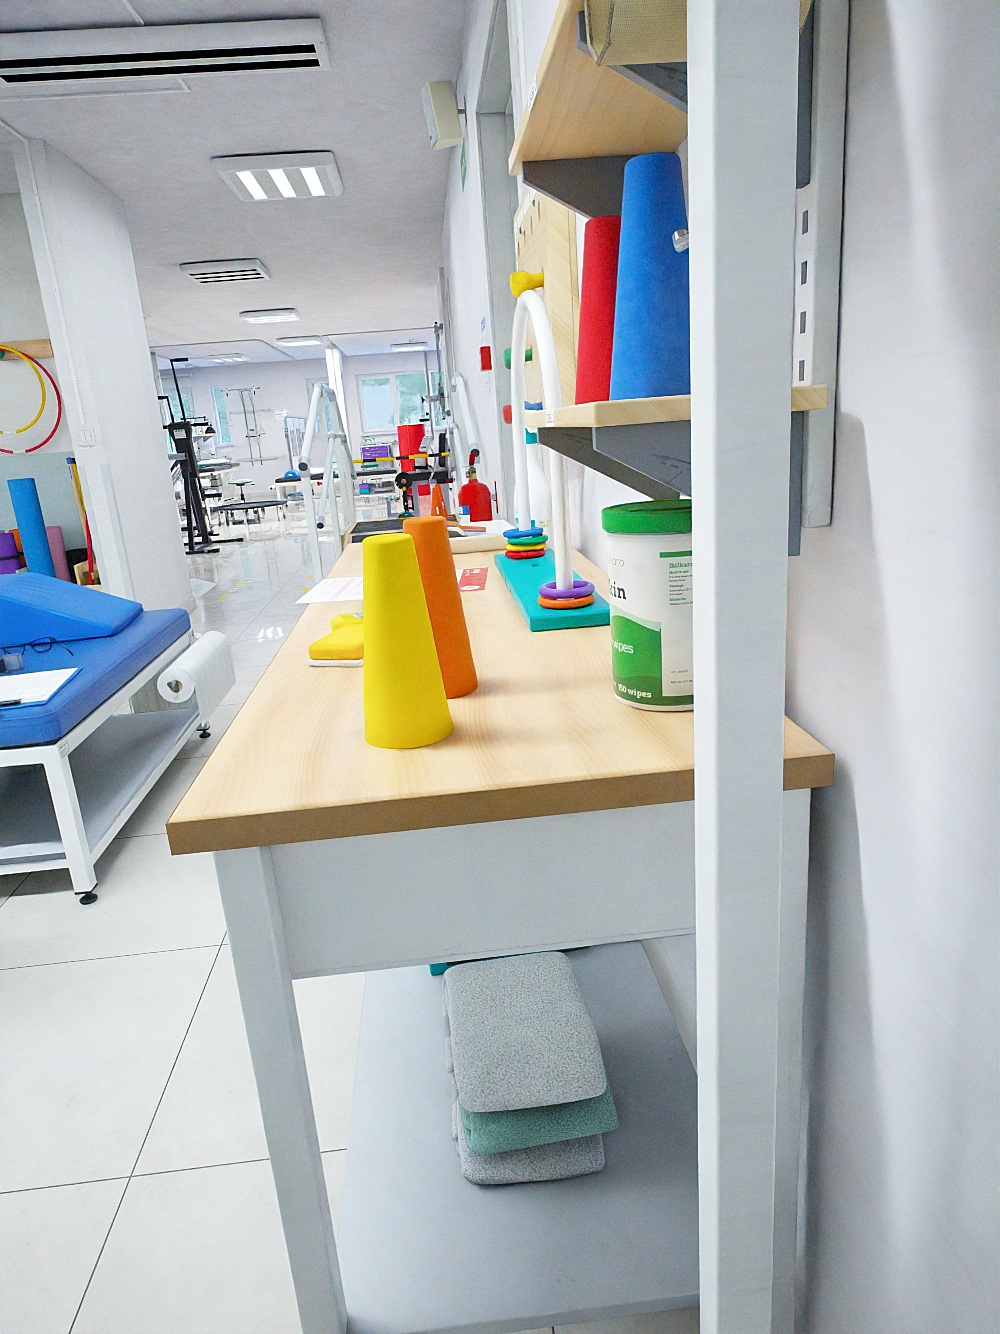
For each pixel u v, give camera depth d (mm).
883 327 530
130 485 4707
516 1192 909
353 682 894
